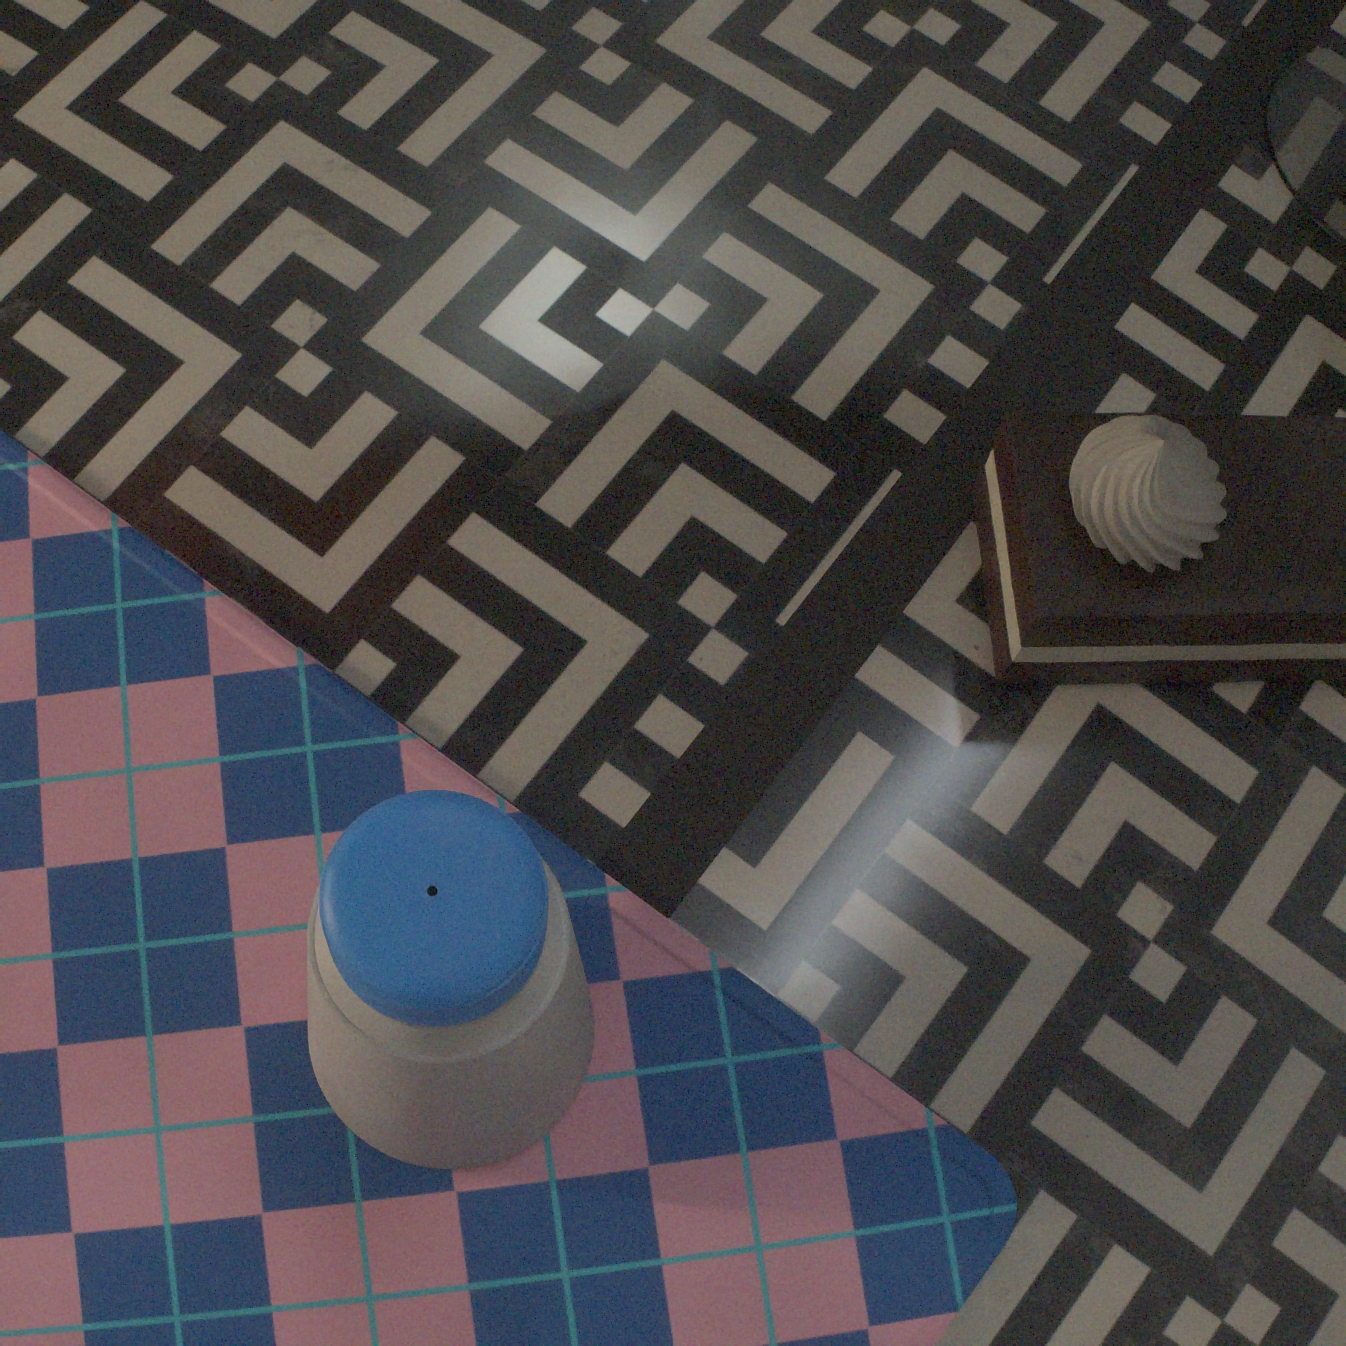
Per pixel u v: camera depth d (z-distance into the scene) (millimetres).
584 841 450
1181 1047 436
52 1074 429
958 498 479
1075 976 441
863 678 464
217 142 512
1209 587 427
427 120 515
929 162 513
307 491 478
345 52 522
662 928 442
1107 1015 438
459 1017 335
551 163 510
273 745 454
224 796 450
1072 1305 417
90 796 450
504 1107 385
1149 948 443
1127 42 529
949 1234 420
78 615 464
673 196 507
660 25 527
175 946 439
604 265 500
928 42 527
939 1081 433
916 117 518
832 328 495
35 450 481
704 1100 429
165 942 439
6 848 446
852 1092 430
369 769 453
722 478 480
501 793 454
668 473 481
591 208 506
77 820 448
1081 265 503
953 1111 431
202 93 518
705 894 447
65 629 463
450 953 326
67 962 437
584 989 397
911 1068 434
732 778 455
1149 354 494
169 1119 426
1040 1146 429
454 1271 417
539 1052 369
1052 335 495
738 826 452
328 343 492
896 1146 426
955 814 453
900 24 529
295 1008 435
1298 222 510
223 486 478
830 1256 418
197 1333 412
